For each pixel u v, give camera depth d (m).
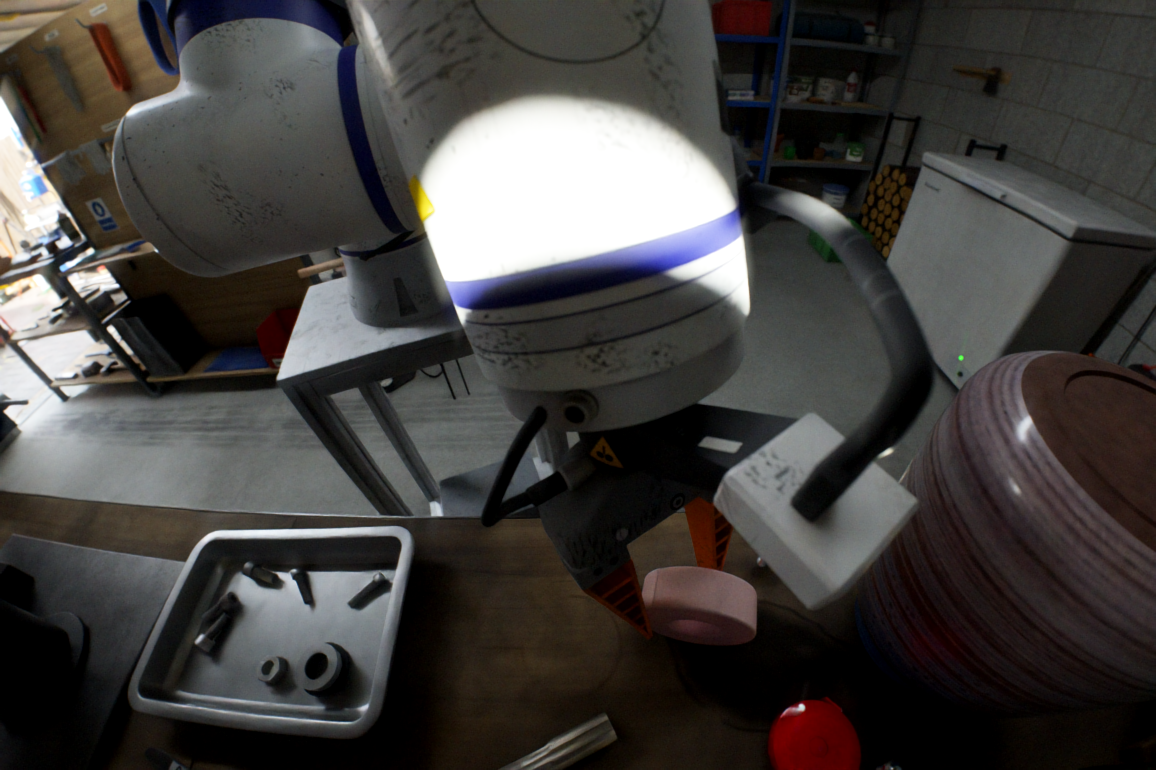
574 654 0.246
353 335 0.585
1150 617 0.077
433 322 0.598
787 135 2.982
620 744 0.207
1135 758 0.146
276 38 0.147
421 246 0.570
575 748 0.195
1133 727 0.163
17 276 1.274
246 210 0.160
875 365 1.783
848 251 0.076
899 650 0.176
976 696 0.141
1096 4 1.047
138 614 0.239
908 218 1.812
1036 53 1.384
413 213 0.197
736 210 0.110
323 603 0.265
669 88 0.081
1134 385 0.128
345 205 0.176
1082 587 0.091
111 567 0.266
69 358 2.229
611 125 0.080
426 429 1.603
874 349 1.871
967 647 0.134
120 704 0.195
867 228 2.653
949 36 1.863
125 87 1.021
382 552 0.292
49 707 0.175
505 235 0.091
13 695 0.161
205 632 0.242
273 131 0.147
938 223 1.619
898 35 2.268
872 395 1.640
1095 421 0.116
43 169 1.170
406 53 0.076
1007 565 0.113
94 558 0.270
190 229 0.155
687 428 0.128
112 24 0.904
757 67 2.648
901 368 0.057
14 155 2.920
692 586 0.211
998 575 0.116
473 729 0.213
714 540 0.212
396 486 1.401
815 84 2.623
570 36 0.071
